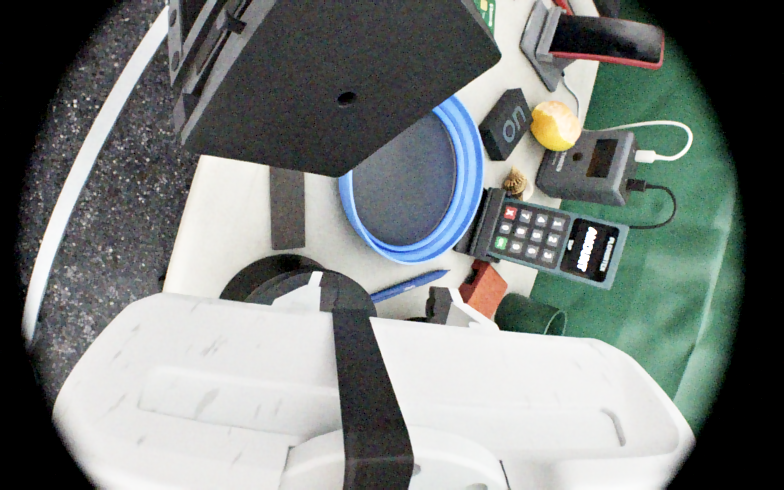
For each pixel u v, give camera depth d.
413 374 0.100
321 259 0.311
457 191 0.385
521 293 0.546
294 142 0.107
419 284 0.380
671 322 0.496
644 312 0.532
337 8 0.064
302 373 0.094
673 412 0.086
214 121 0.085
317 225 0.300
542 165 0.484
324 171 0.134
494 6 0.361
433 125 0.348
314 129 0.104
